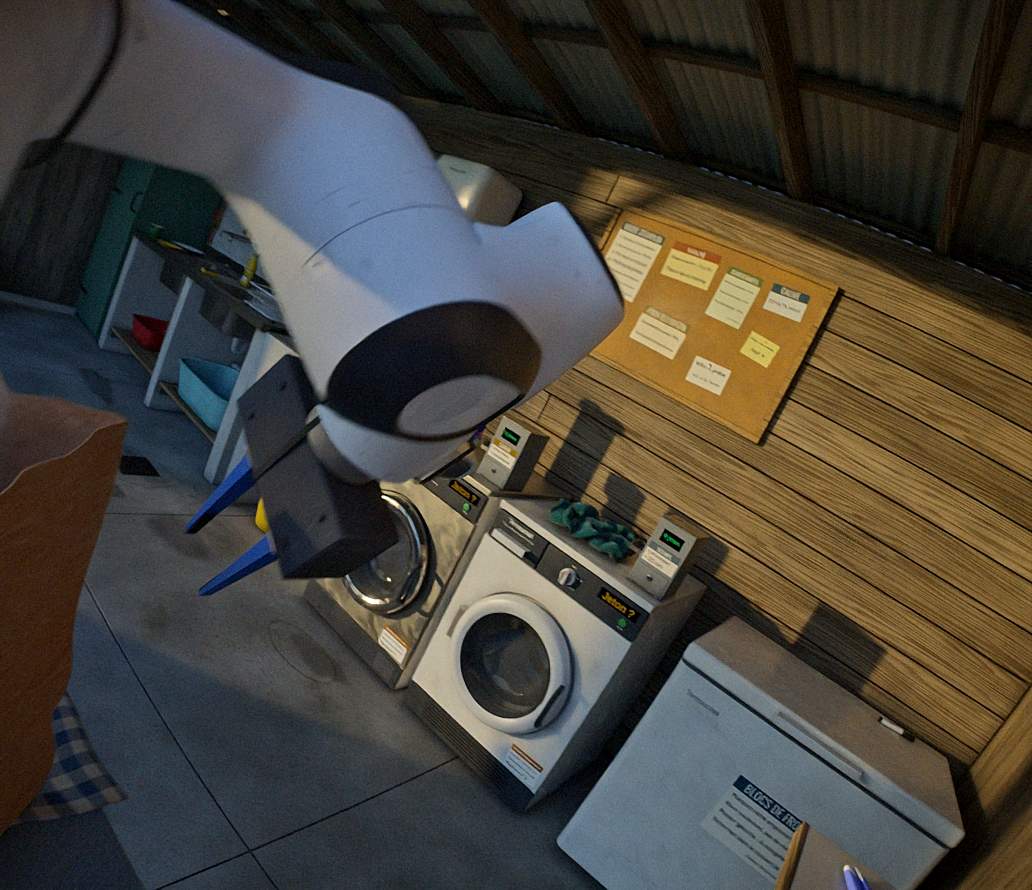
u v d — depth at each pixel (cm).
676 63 207.2
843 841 138.9
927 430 188.6
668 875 162.7
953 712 177.0
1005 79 128.0
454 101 340.7
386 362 23.2
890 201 207.9
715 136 240.1
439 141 312.5
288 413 39.4
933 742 179.3
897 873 130.9
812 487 208.5
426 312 22.7
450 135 308.6
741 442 223.0
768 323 218.5
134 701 160.0
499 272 25.3
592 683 182.1
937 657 181.7
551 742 187.9
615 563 195.2
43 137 17.1
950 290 188.6
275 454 39.4
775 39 150.3
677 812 163.4
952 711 177.2
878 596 193.9
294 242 24.1
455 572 214.7
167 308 421.8
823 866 83.3
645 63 204.5
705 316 231.5
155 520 249.6
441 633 213.1
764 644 193.3
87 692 153.3
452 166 265.0
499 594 199.1
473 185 257.8
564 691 183.4
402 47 312.7
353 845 153.3
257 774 160.0
